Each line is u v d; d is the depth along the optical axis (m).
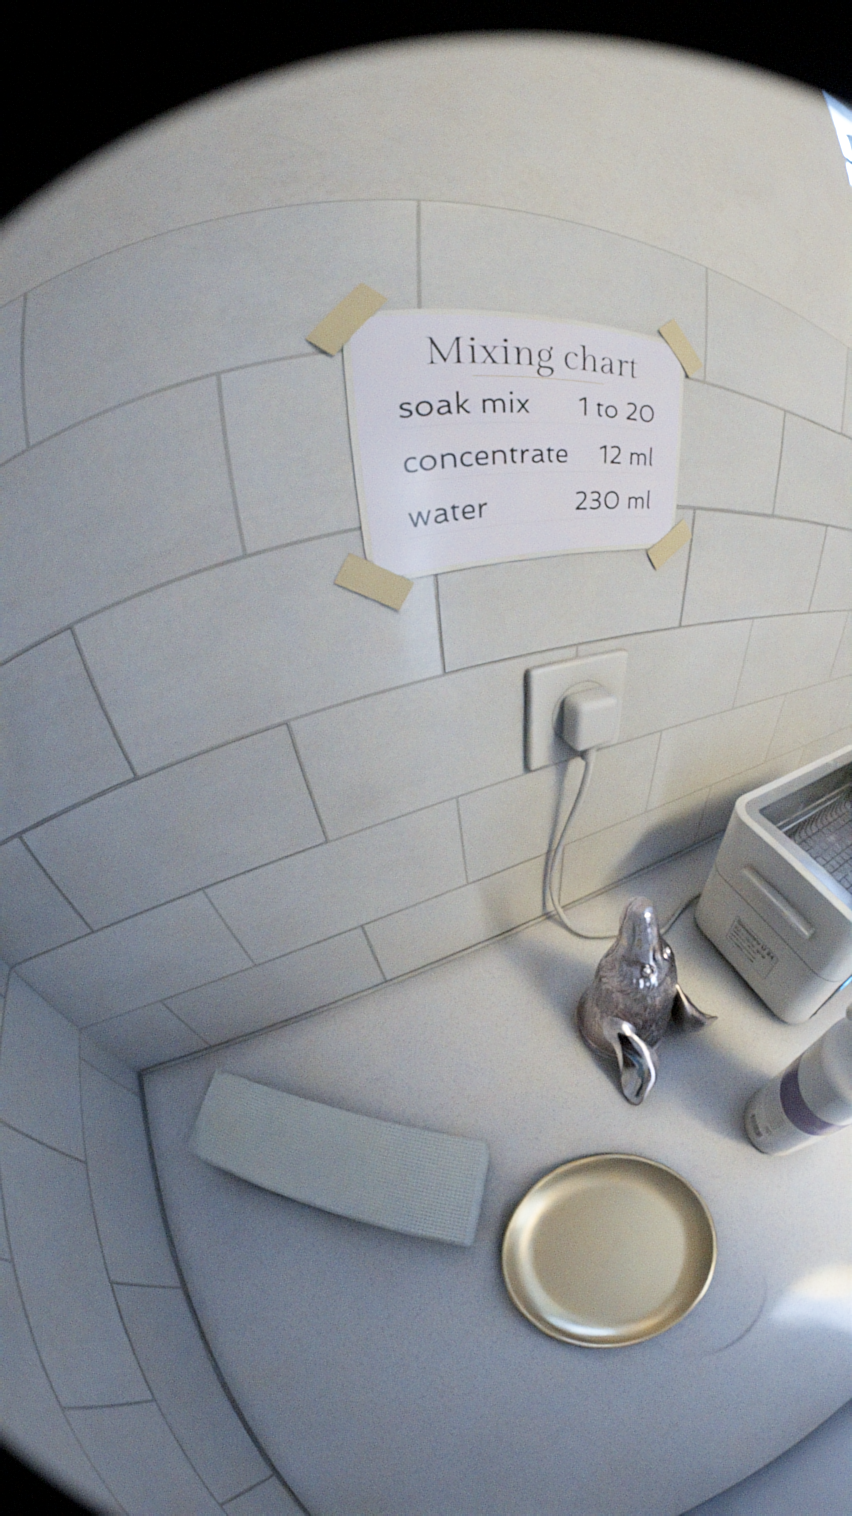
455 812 0.379
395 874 0.389
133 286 0.068
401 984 0.475
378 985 0.469
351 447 0.187
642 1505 0.098
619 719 0.388
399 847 0.373
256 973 0.379
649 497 0.277
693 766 0.498
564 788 0.422
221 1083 0.329
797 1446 0.122
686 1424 0.163
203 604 0.201
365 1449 0.146
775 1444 0.124
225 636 0.218
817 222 0.120
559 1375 0.212
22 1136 0.170
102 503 0.139
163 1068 0.384
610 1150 0.355
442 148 0.065
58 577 0.147
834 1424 0.126
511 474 0.232
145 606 0.184
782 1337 0.209
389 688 0.288
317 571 0.222
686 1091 0.389
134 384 0.109
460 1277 0.277
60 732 0.191
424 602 0.263
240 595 0.209
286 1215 0.302
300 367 0.146
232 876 0.311
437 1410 0.186
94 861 0.244
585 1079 0.403
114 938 0.283
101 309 0.067
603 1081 0.401
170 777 0.247
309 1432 0.150
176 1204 0.288
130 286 0.067
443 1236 0.260
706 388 0.232
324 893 0.364
